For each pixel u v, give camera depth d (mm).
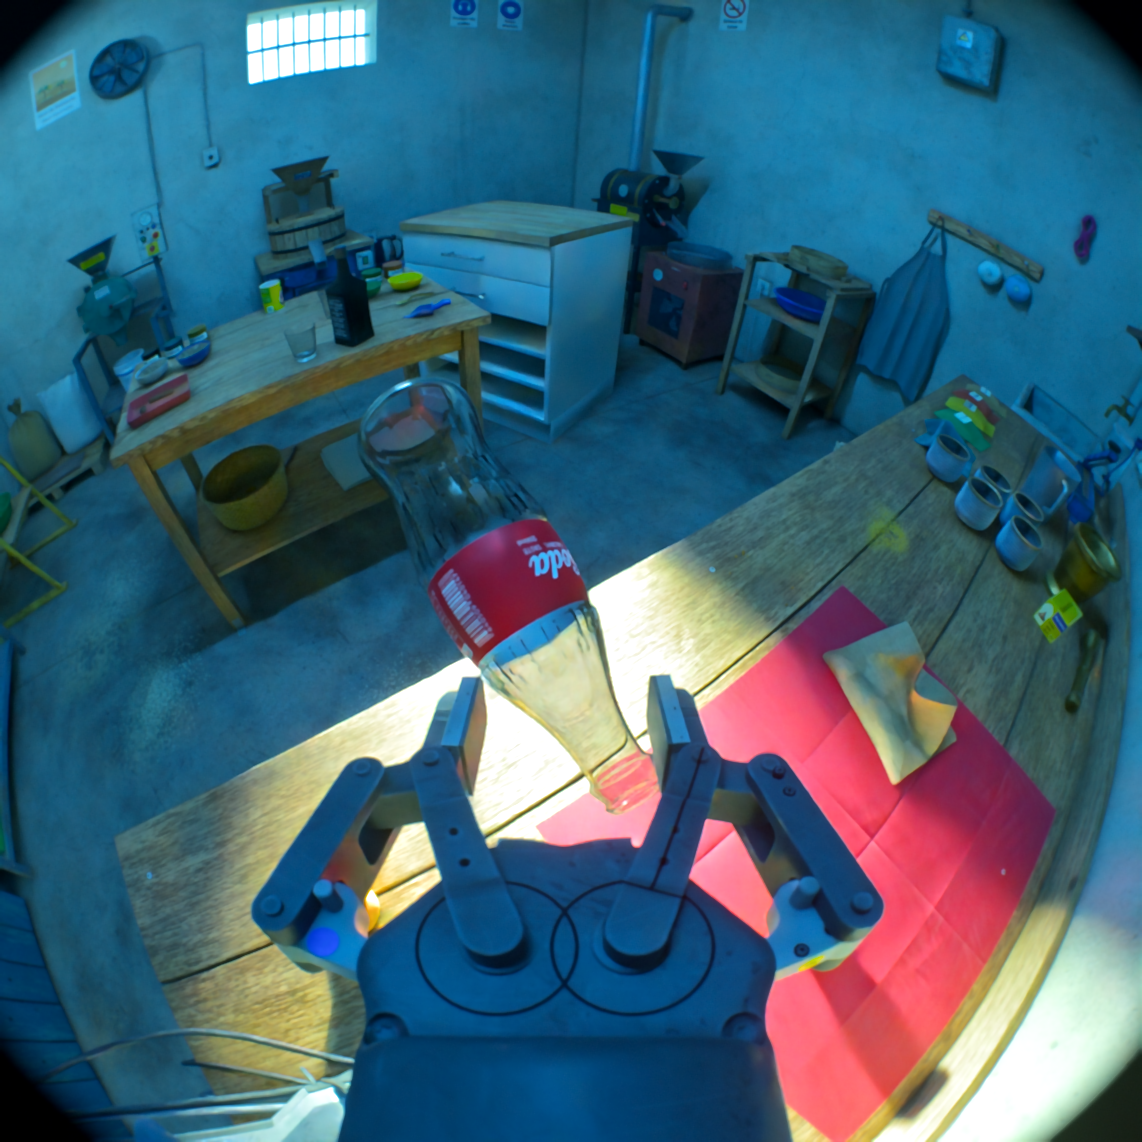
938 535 669
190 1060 184
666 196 2381
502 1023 59
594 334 2033
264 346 1160
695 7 1571
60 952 551
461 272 1717
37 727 1014
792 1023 259
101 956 615
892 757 412
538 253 1505
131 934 706
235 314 2474
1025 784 387
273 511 1466
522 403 2130
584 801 403
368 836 117
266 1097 118
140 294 1924
